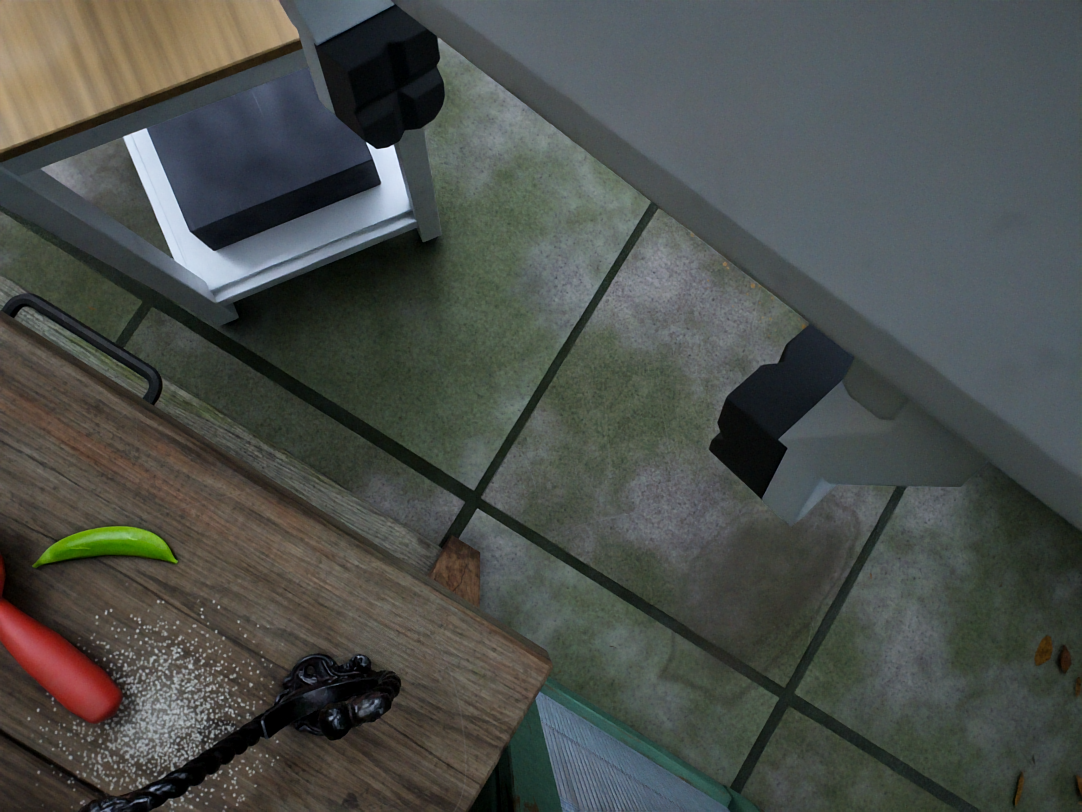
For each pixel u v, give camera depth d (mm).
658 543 1386
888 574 1416
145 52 663
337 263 1374
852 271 55
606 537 1380
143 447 499
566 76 67
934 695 1408
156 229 1354
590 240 1413
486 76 1417
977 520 1436
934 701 1408
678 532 1390
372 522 1114
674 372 1408
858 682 1399
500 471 1372
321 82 139
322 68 135
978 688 1415
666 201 68
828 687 1394
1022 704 1420
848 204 52
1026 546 1440
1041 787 1413
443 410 1372
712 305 1422
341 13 131
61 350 522
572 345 1399
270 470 1108
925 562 1423
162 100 675
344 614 502
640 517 1387
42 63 656
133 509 496
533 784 697
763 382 98
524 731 837
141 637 491
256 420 1345
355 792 495
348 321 1369
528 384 1387
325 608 501
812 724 1387
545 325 1396
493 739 504
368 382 1365
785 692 1389
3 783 480
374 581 504
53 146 675
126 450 498
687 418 1405
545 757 795
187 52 666
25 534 490
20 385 495
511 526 1370
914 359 56
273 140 1129
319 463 1349
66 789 482
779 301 1433
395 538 1115
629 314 1409
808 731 1386
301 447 1349
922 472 75
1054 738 1421
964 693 1413
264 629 497
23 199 728
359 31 132
